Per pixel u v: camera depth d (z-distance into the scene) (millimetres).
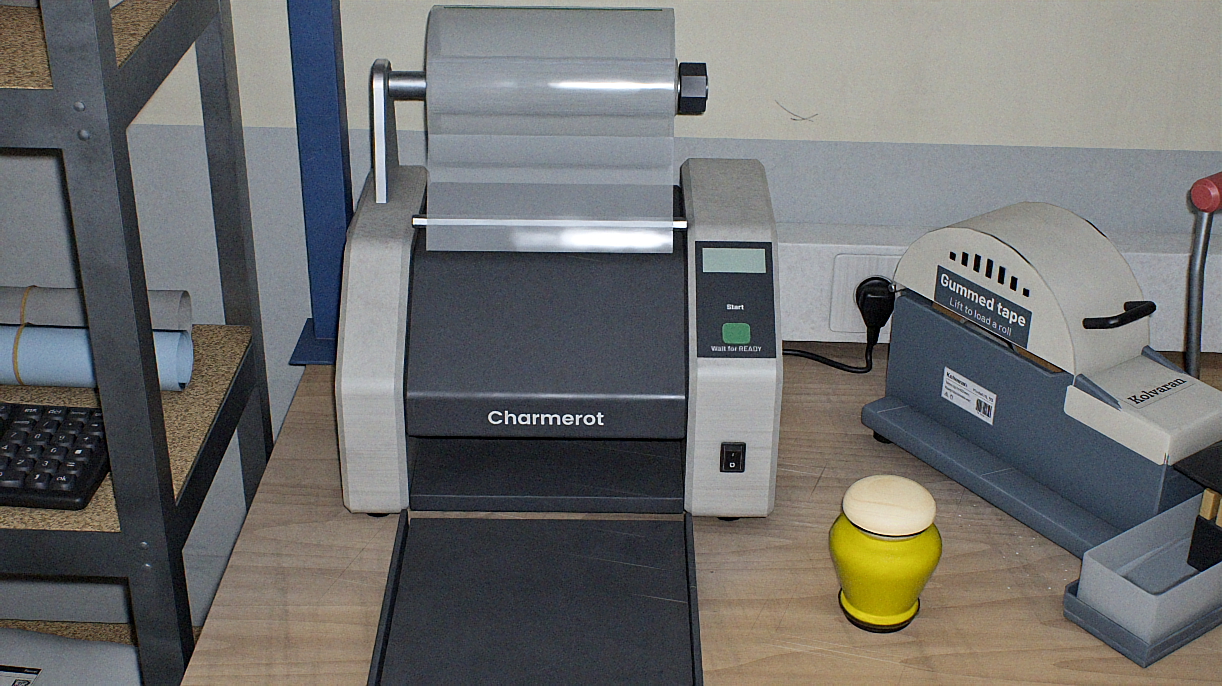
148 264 1703
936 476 1473
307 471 1467
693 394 1333
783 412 1564
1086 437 1357
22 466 1430
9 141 1221
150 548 1389
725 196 1434
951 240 1418
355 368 1332
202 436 1514
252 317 1661
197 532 1859
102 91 1199
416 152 1635
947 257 1428
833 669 1244
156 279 1711
